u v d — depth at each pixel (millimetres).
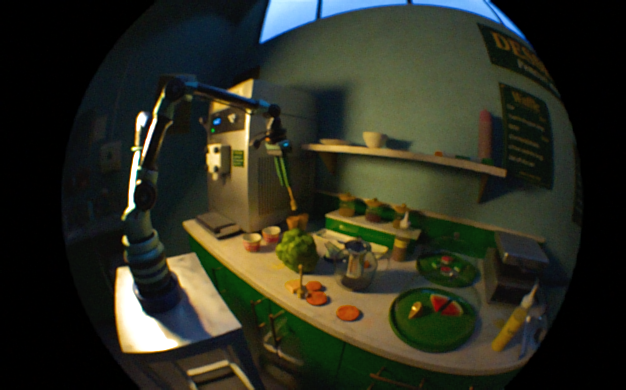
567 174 328
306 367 601
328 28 986
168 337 289
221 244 823
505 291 392
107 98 711
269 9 1312
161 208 1538
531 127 471
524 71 372
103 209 956
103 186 944
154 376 194
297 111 978
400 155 733
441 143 807
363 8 813
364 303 538
